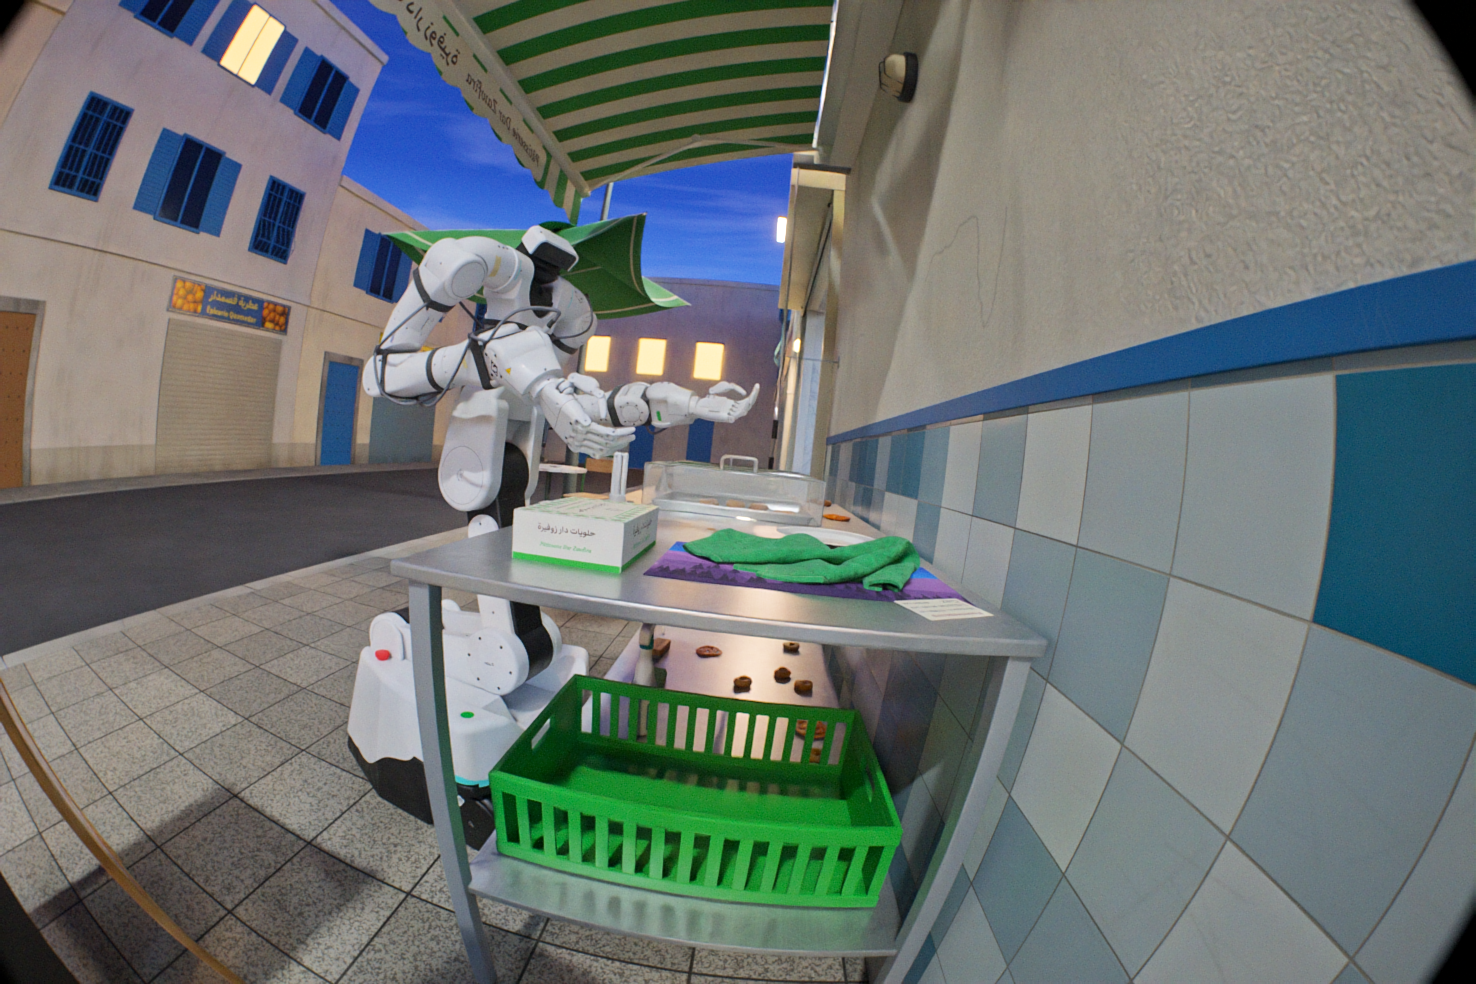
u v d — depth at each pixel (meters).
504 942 0.716
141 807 0.567
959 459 0.837
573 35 1.286
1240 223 0.215
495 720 0.951
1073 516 0.475
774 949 0.549
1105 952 0.239
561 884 0.632
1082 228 0.451
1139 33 0.250
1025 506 0.588
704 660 1.629
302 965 0.470
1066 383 0.497
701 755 1.032
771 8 1.268
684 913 0.610
